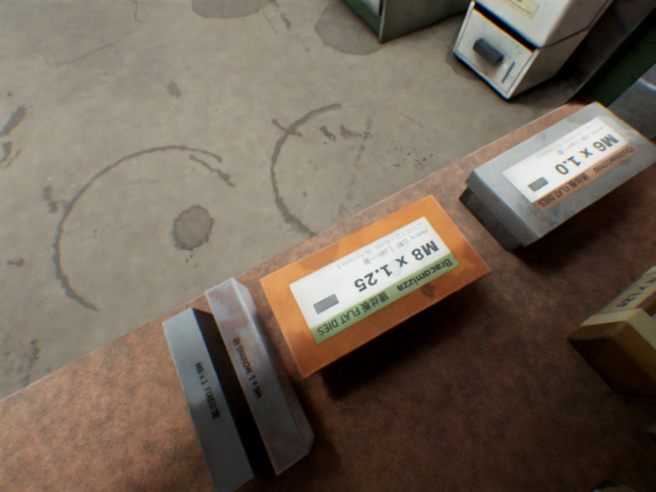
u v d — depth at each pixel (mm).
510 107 972
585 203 235
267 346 216
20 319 719
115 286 749
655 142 903
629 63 304
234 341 205
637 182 298
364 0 1047
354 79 1040
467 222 283
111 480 207
